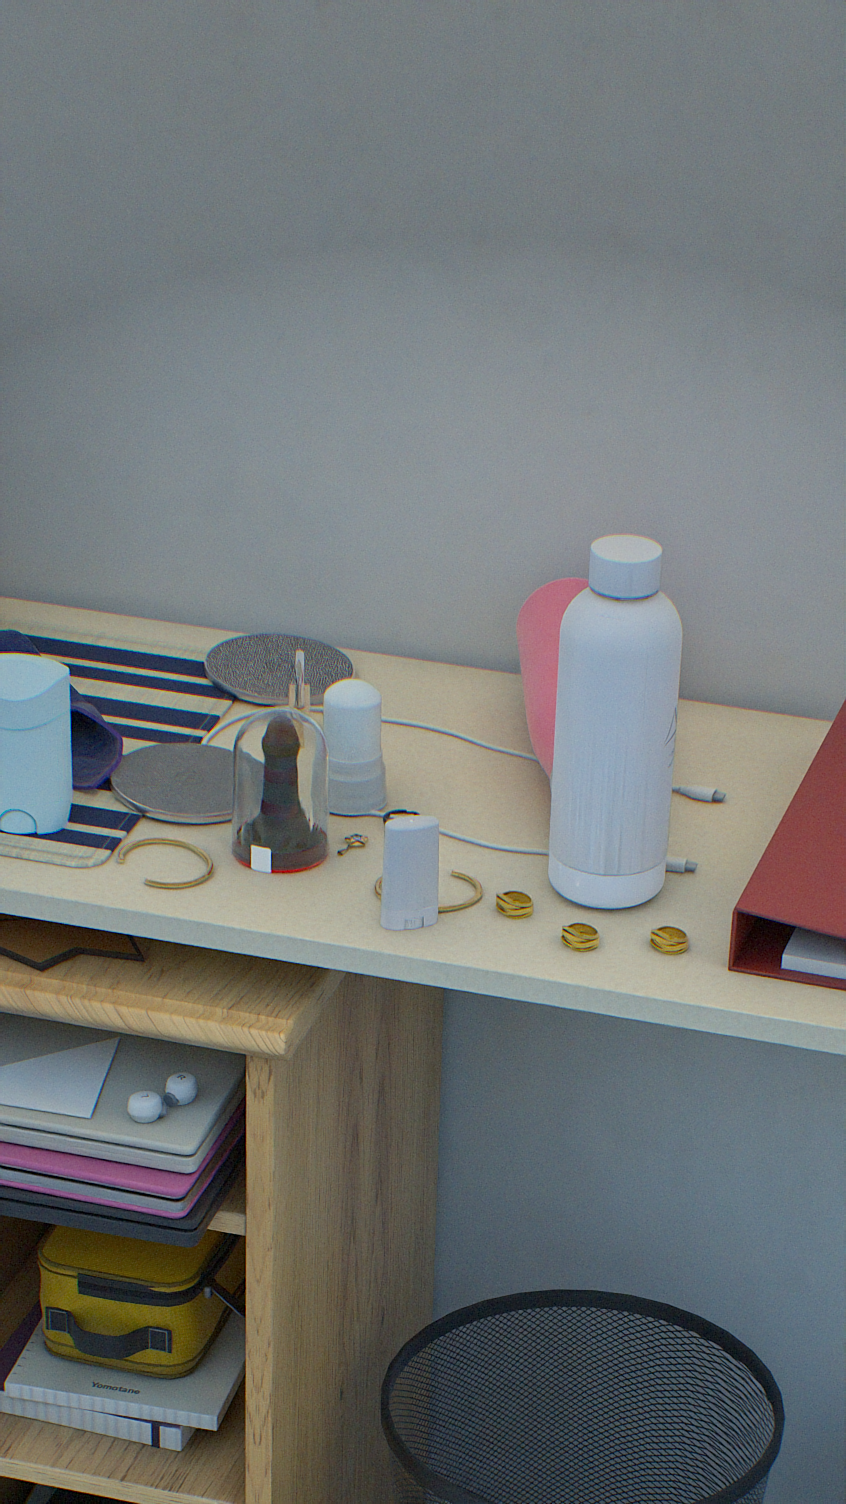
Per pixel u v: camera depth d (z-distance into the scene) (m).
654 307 2.417
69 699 2.308
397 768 2.442
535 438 2.486
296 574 2.586
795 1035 2.193
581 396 2.462
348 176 2.427
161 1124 2.347
